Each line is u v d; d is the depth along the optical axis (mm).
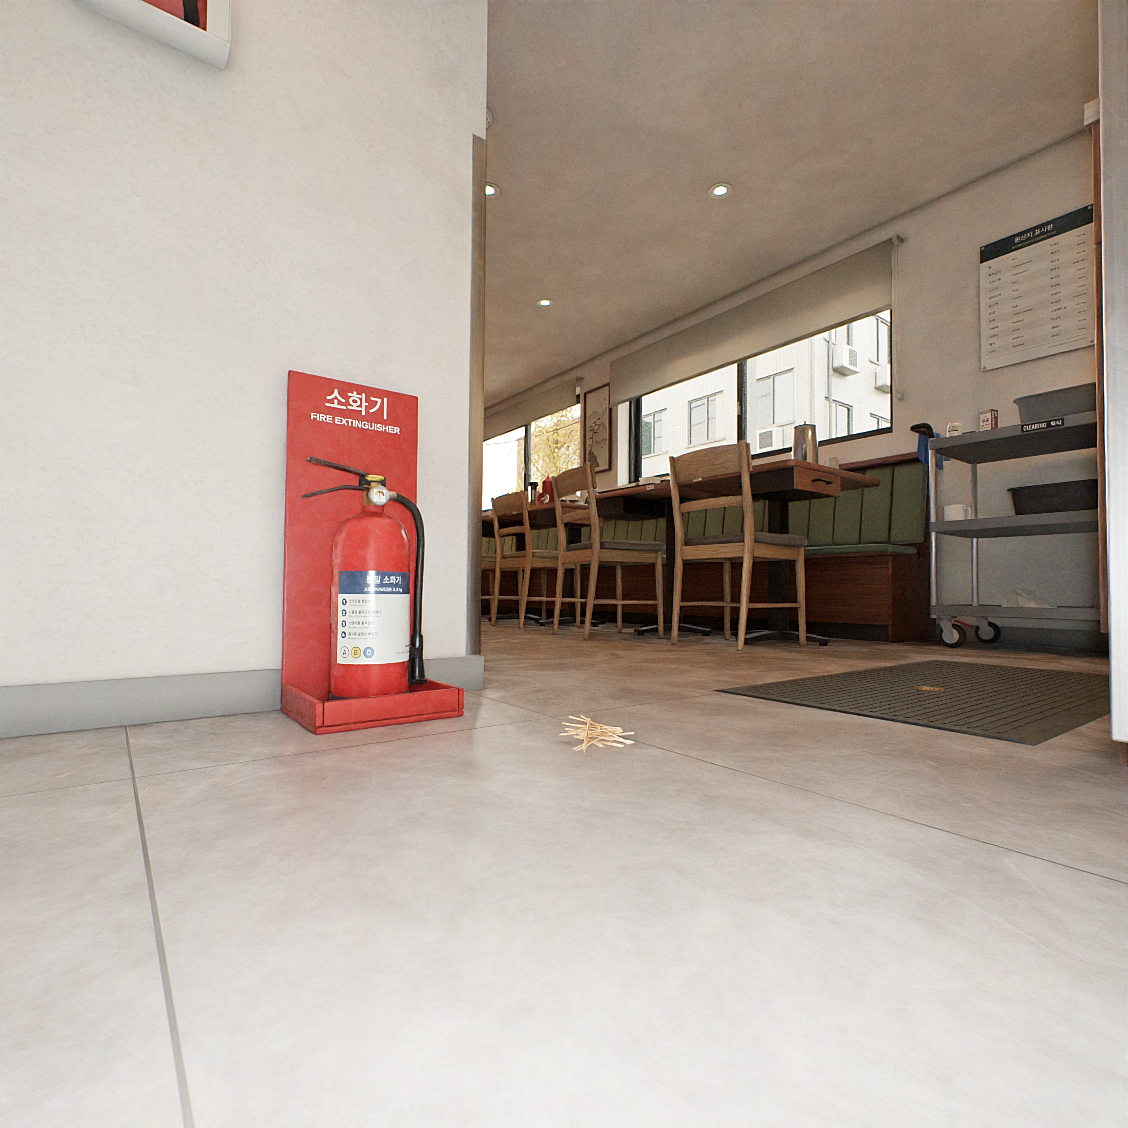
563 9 2079
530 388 5970
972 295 2922
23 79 921
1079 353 2594
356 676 1019
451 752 836
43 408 929
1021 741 913
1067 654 2288
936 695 1309
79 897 437
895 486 3064
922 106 2480
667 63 2288
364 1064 286
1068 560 2607
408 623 1088
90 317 965
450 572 1332
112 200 984
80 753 814
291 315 1145
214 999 330
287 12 1150
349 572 1026
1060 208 2659
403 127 1285
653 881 469
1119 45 520
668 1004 330
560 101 2471
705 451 2439
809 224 3281
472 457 1367
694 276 3833
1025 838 558
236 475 1085
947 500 2987
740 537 2399
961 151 2730
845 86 2385
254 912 419
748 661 1963
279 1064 286
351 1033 306
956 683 1482
